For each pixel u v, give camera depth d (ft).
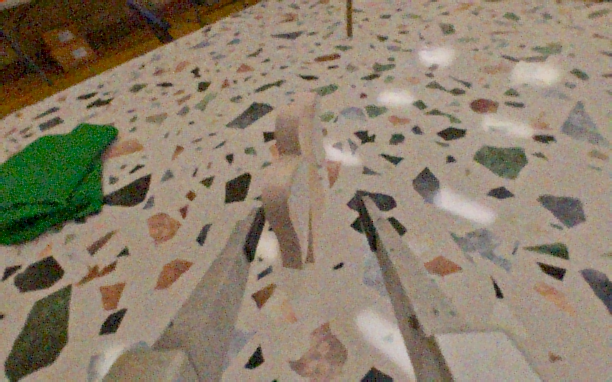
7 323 0.746
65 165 1.044
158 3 13.063
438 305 0.197
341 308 0.657
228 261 0.286
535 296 0.619
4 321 0.751
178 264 0.799
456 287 0.654
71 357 0.664
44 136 1.324
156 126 1.333
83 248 0.886
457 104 1.131
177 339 0.196
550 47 1.336
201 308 0.224
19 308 0.772
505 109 1.069
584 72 1.162
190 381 0.177
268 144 1.121
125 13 12.248
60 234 0.940
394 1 2.099
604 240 0.682
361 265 0.722
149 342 0.664
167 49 2.057
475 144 0.964
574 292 0.614
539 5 1.688
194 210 0.932
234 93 1.453
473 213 0.782
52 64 11.022
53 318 0.738
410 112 1.138
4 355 0.689
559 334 0.566
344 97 1.282
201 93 1.503
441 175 0.890
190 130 1.269
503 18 1.631
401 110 1.155
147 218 0.936
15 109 8.547
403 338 0.237
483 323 0.597
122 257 0.842
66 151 1.100
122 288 0.771
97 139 1.190
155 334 0.674
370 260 0.728
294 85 1.424
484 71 1.271
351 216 0.830
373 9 2.041
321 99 1.298
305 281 0.714
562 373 0.525
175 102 1.473
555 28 1.460
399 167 0.939
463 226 0.758
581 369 0.525
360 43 1.665
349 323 0.633
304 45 1.760
